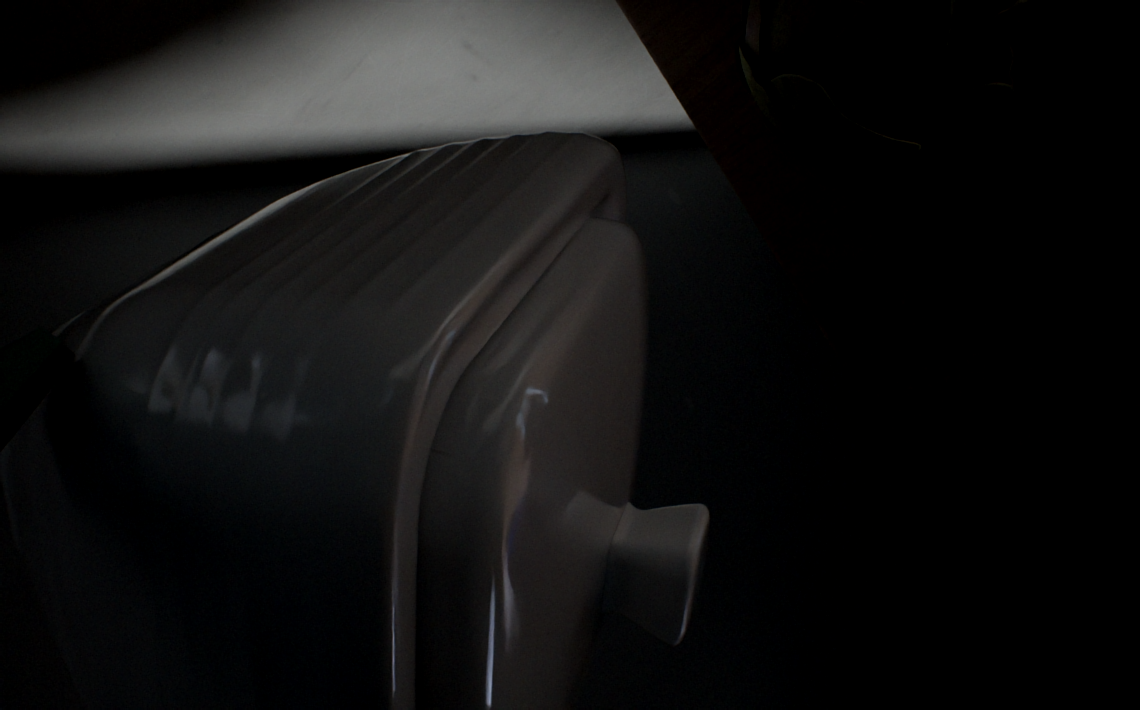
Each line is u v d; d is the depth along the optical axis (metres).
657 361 0.621
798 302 0.784
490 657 0.121
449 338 0.110
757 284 0.754
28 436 0.139
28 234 0.386
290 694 0.115
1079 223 0.393
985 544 0.433
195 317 0.118
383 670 0.111
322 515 0.103
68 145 0.377
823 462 0.692
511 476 0.116
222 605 0.115
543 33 0.499
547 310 0.135
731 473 0.615
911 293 0.433
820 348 0.771
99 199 0.415
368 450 0.102
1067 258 0.398
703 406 0.630
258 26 0.373
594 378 0.139
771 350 0.720
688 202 0.746
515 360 0.123
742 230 0.781
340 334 0.108
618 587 0.152
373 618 0.108
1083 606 0.415
